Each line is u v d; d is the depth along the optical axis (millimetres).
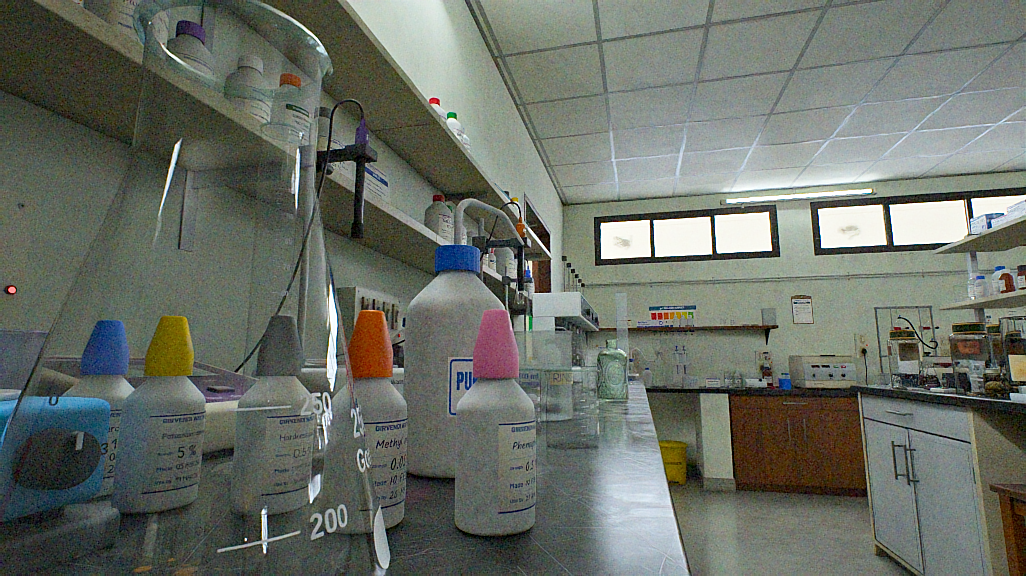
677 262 4703
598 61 2643
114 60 507
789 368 4263
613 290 4809
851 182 4400
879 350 4113
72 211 631
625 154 3815
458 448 233
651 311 4692
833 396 3823
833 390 3776
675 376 4534
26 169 585
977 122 3311
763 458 3859
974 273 2485
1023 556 1598
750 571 2388
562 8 2249
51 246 607
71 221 629
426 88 1749
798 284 4426
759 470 3854
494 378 238
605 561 193
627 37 2446
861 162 3967
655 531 228
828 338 4309
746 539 2823
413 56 1652
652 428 592
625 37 2446
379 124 1321
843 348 4271
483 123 2413
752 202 4582
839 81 2830
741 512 3337
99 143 666
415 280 1605
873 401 2554
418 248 1331
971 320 4079
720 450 3929
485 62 2485
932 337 4110
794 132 3453
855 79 2810
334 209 995
